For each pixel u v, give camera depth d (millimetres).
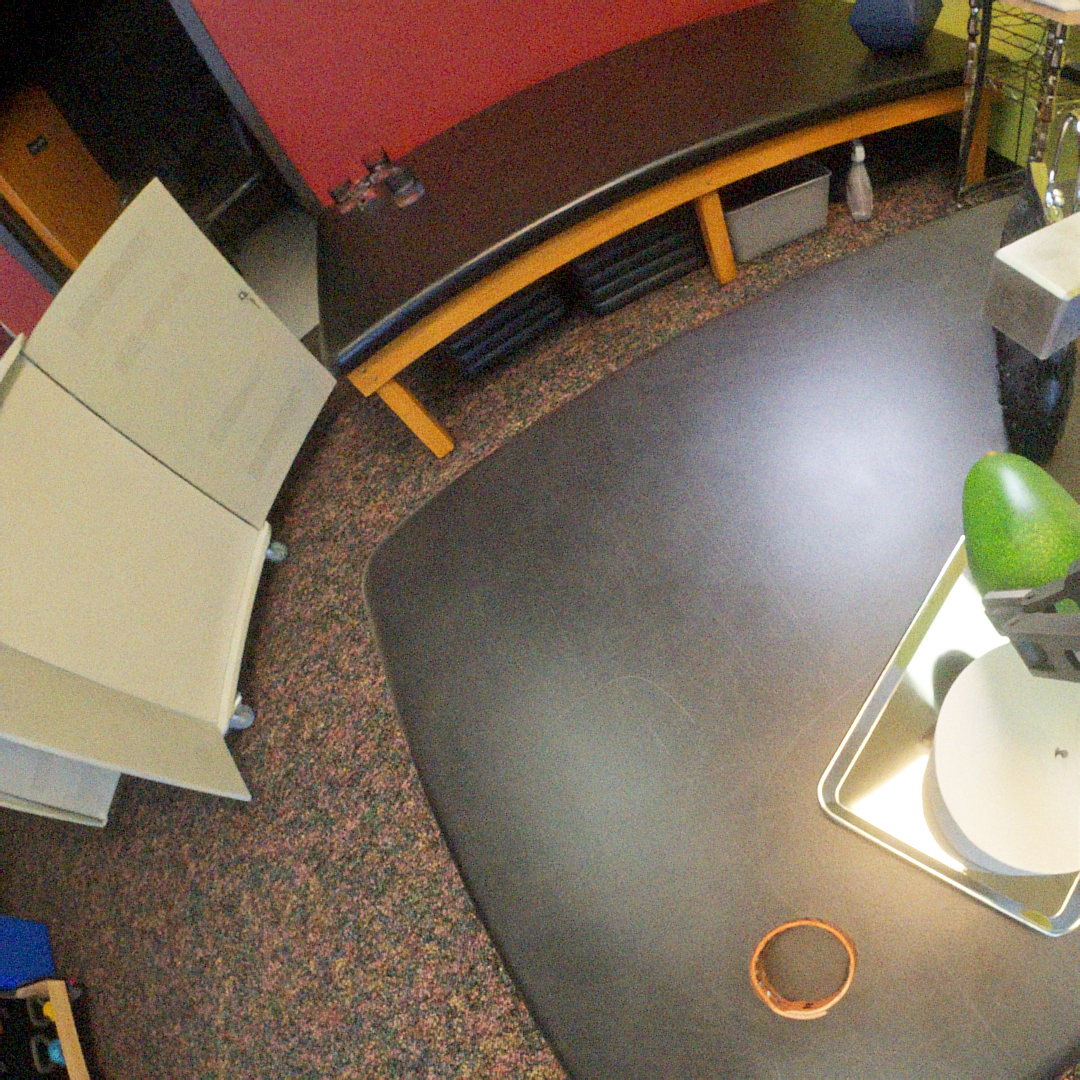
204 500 1061
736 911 404
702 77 1261
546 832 419
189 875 1110
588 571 478
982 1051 377
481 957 1089
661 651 457
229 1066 966
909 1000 387
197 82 1570
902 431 510
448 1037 1036
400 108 1243
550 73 1488
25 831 1110
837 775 421
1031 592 257
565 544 486
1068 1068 385
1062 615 226
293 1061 991
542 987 389
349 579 1350
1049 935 379
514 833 419
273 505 1449
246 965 1052
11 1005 639
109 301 583
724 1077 372
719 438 512
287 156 1078
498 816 423
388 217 1143
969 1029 381
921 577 470
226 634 1161
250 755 1211
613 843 417
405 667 460
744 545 481
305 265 1912
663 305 1581
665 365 544
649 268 1519
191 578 1034
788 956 395
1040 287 139
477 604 472
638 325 1559
